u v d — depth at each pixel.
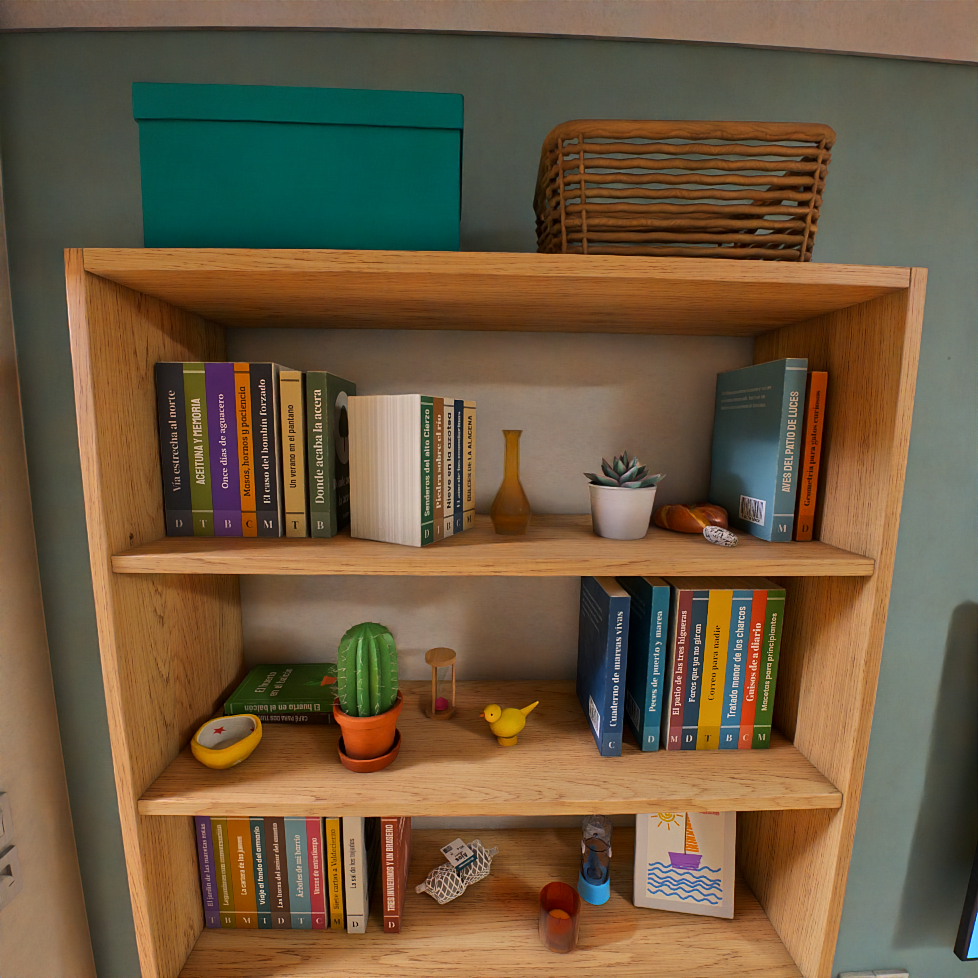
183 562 0.512
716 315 0.632
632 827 0.878
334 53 0.719
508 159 0.746
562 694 0.792
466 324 0.712
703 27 0.717
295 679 0.759
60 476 0.791
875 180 0.763
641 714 0.653
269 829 0.662
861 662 0.549
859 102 0.747
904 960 0.966
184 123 0.474
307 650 0.821
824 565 0.531
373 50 0.720
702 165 0.501
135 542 0.549
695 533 0.660
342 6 0.698
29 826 0.785
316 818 0.661
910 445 0.822
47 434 0.782
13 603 0.763
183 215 0.486
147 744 0.568
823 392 0.592
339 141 0.486
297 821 0.661
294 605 0.810
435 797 0.564
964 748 0.903
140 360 0.554
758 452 0.637
